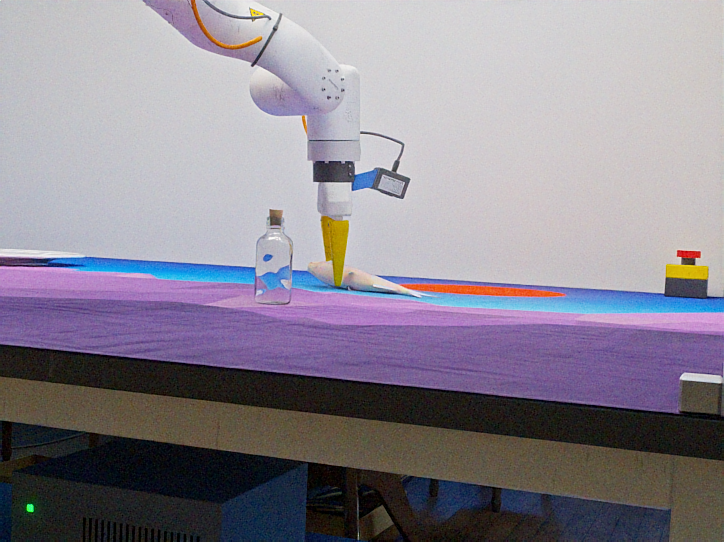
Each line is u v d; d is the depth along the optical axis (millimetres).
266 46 1175
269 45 1177
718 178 1686
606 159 1748
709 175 1691
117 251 2104
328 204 1304
